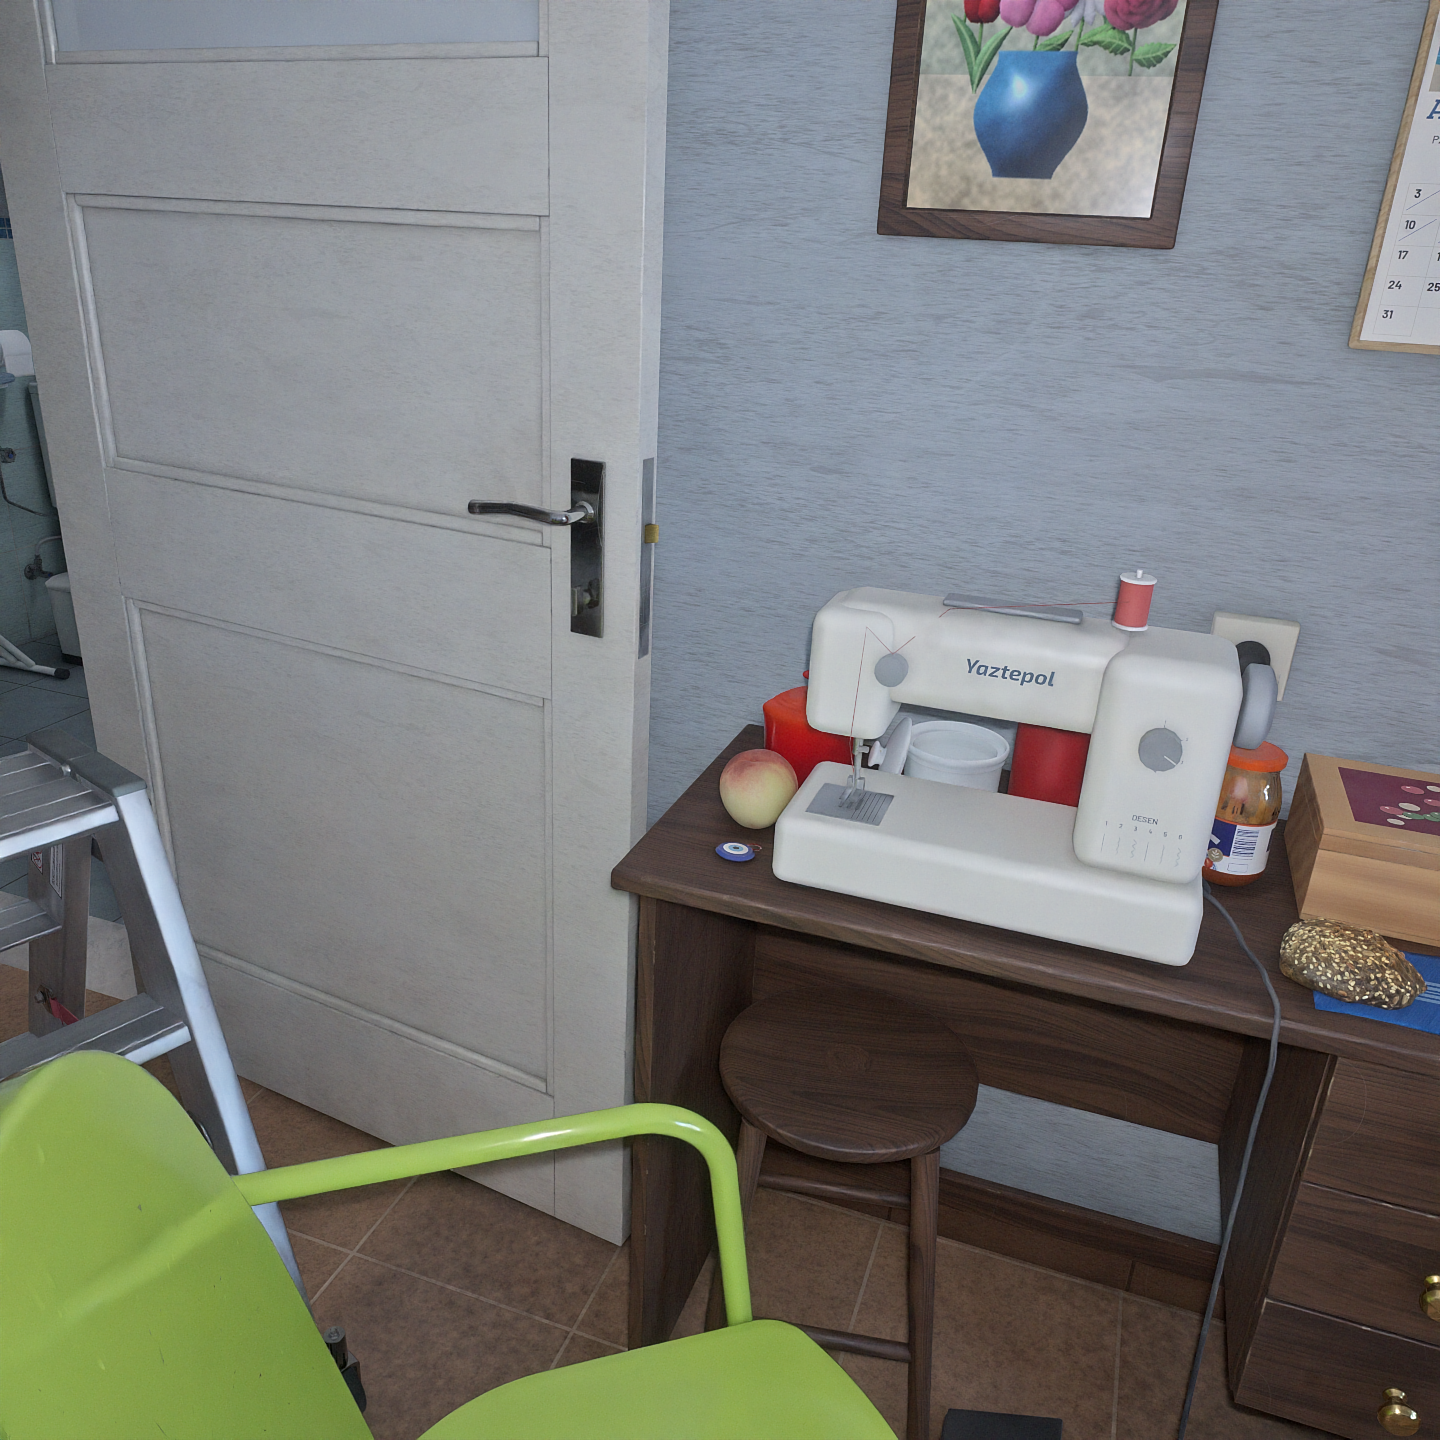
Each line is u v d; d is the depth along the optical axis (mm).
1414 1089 969
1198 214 1167
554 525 1236
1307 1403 1107
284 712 1622
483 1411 1028
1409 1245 1018
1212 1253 1508
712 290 1353
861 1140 1249
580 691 1364
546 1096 1614
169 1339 739
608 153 1140
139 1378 693
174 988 1224
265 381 1446
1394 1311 1044
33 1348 613
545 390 1261
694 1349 1073
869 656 1045
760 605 1466
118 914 2375
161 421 1548
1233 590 1276
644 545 1281
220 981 1870
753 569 1453
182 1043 1221
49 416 1622
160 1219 782
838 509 1391
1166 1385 1498
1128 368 1235
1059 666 1002
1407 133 1074
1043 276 1233
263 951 1817
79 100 1417
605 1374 1055
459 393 1324
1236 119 1130
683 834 1222
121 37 1380
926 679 1045
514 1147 968
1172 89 1125
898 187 1233
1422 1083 965
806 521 1409
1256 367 1196
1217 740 962
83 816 1168
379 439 1395
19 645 3781
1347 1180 1016
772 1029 1420
